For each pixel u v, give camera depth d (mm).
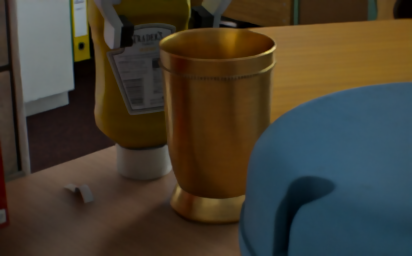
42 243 557
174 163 583
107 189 633
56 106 3430
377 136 170
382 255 134
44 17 3222
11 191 630
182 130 564
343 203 143
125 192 628
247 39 601
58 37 3291
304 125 176
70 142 3092
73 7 3644
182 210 589
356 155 162
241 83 544
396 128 174
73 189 629
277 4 3635
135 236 566
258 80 551
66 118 3317
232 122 553
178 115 562
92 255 543
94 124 3255
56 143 3084
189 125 558
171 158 586
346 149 165
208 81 541
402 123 177
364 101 189
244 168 570
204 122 553
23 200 616
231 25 3933
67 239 562
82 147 3048
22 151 656
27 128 3223
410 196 145
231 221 580
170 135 577
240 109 551
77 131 3190
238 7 3809
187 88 548
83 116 3335
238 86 544
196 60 537
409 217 138
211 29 605
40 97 3304
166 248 551
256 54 598
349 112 183
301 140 169
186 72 544
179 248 551
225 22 3958
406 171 155
